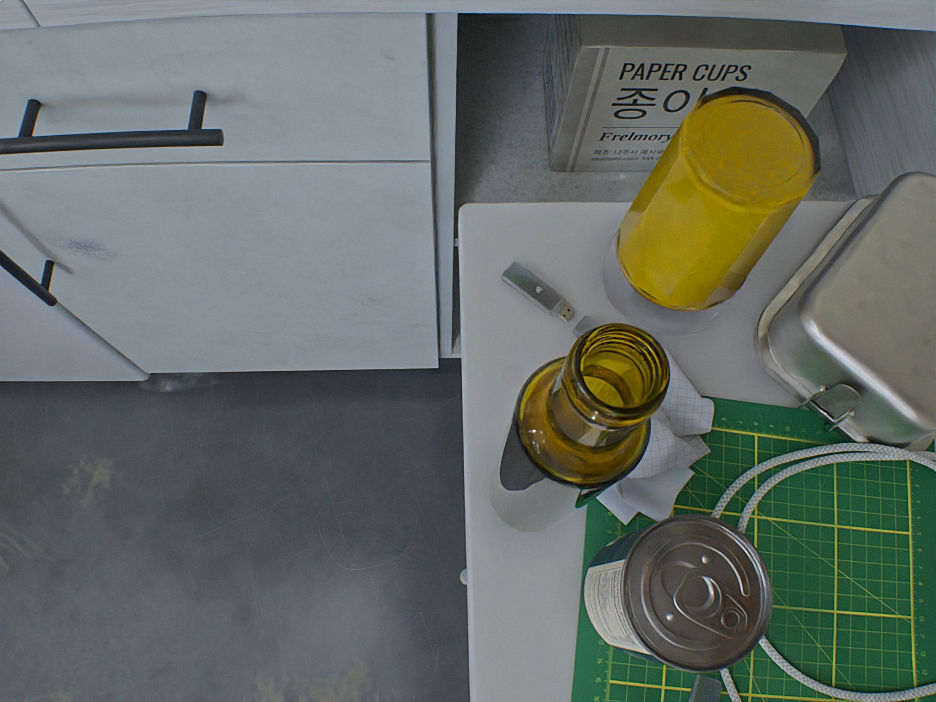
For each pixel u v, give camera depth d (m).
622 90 0.692
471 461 0.430
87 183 0.608
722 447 0.435
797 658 0.392
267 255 0.747
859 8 0.421
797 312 0.411
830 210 0.502
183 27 0.447
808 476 0.430
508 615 0.399
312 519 1.127
